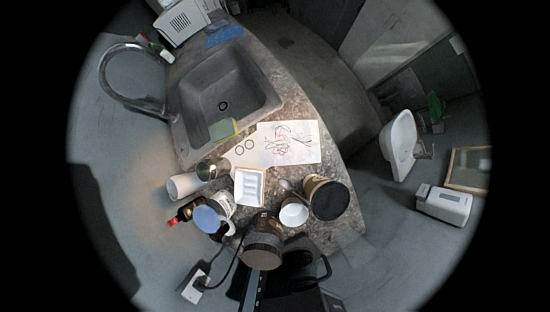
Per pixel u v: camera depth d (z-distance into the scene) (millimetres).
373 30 487
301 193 319
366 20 448
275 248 168
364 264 177
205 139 440
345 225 311
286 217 294
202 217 183
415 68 462
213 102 507
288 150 323
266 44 1303
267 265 148
